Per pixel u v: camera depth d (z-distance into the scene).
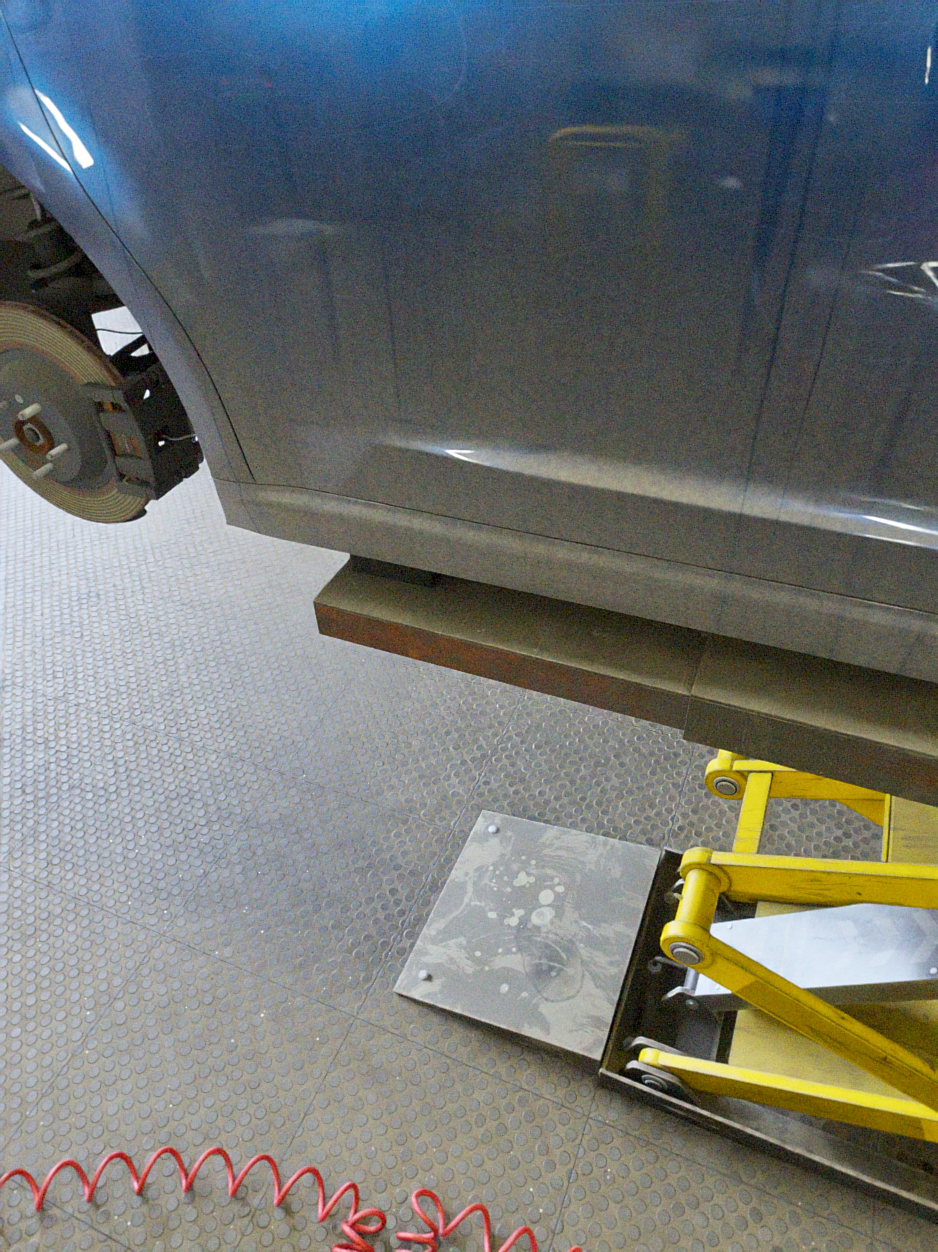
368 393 0.875
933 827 1.236
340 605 1.081
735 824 2.084
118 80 0.756
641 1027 1.712
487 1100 1.626
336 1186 1.527
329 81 0.689
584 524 0.877
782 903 1.820
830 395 0.697
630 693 0.970
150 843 2.110
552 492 0.855
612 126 0.633
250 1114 1.624
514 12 0.613
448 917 1.912
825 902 1.765
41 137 0.807
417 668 2.555
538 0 0.603
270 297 0.840
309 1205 1.506
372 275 0.783
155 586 2.921
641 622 1.032
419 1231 1.470
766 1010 1.284
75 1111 1.641
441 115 0.673
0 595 2.917
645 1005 1.745
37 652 2.681
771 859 1.299
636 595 0.920
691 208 0.646
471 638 1.022
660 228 0.664
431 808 2.157
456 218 0.720
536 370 0.784
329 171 0.735
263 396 0.929
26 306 1.155
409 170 0.709
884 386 0.675
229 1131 1.603
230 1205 1.511
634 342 0.731
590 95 0.626
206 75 0.724
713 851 1.354
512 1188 1.514
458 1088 1.645
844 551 0.774
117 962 1.872
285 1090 1.655
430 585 1.095
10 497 3.416
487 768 2.250
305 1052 1.708
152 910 1.967
